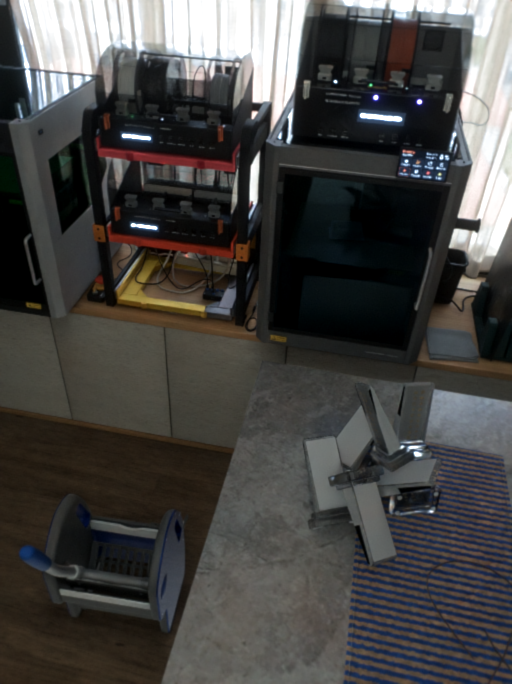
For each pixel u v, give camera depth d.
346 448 1.153
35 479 2.074
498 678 0.881
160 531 1.448
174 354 1.954
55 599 1.518
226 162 1.546
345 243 1.688
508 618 0.955
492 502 1.137
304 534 1.069
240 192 1.581
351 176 1.397
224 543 1.048
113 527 1.672
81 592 1.497
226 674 0.874
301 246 1.664
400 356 1.695
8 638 1.639
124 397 2.135
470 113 1.750
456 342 1.822
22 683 1.549
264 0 1.691
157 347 1.950
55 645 1.629
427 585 0.992
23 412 2.302
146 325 1.900
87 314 1.916
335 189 1.945
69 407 2.236
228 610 0.952
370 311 1.821
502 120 1.728
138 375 2.050
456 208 1.407
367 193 1.934
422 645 0.915
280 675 0.876
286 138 1.641
